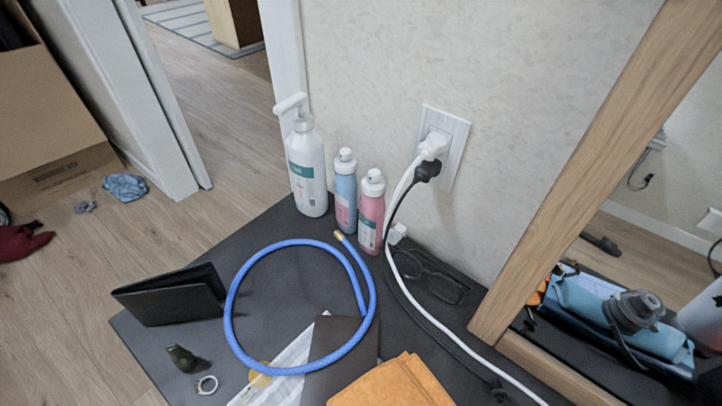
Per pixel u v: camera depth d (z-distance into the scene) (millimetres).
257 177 1889
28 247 1460
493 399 395
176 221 1640
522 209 409
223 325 448
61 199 1720
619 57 269
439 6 336
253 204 1739
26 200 1608
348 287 494
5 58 1319
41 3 1280
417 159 396
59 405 1077
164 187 1688
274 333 442
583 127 314
